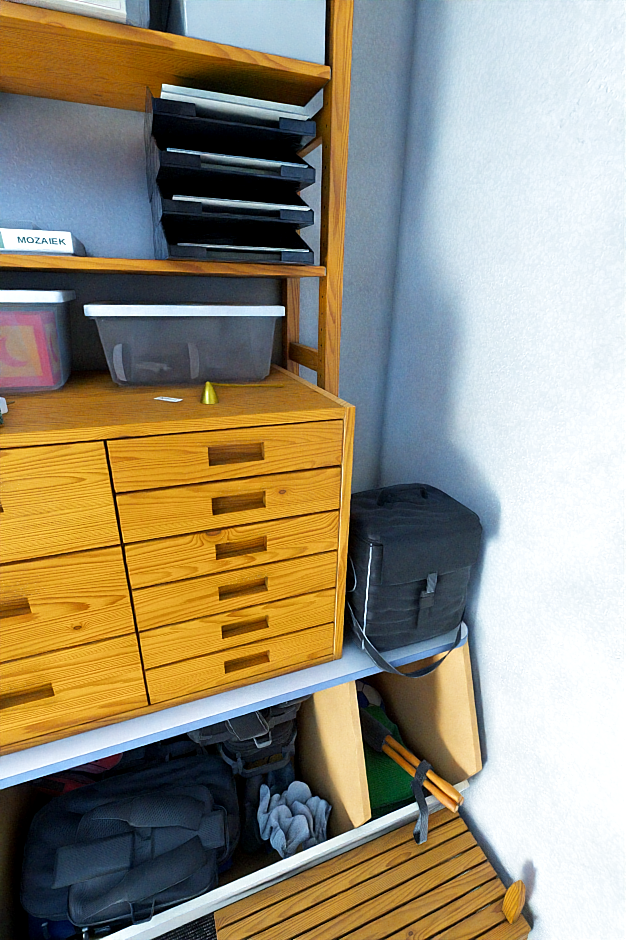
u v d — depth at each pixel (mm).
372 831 1099
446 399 1105
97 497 661
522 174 819
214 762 1179
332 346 925
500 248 888
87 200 944
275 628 879
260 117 705
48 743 783
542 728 936
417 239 1136
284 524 798
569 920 928
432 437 1178
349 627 999
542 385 834
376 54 1040
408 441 1290
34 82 783
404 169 1151
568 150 730
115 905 876
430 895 1050
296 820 1144
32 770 739
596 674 800
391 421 1366
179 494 706
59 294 743
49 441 609
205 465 704
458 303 1022
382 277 1243
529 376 860
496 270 905
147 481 680
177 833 971
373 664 965
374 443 1434
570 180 733
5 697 744
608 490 737
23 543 646
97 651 754
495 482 980
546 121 760
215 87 792
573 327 761
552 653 888
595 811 836
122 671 786
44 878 976
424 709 1289
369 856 1121
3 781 726
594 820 840
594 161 693
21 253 700
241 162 720
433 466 1190
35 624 697
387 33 1033
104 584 715
